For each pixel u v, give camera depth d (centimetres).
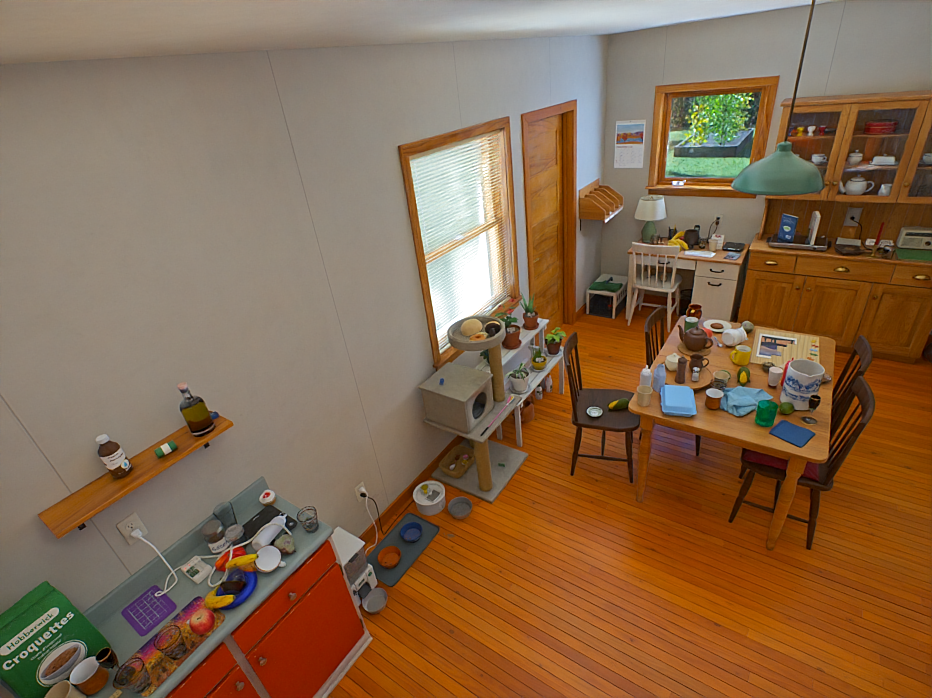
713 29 386.9
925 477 288.1
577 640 229.9
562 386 396.7
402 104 243.1
